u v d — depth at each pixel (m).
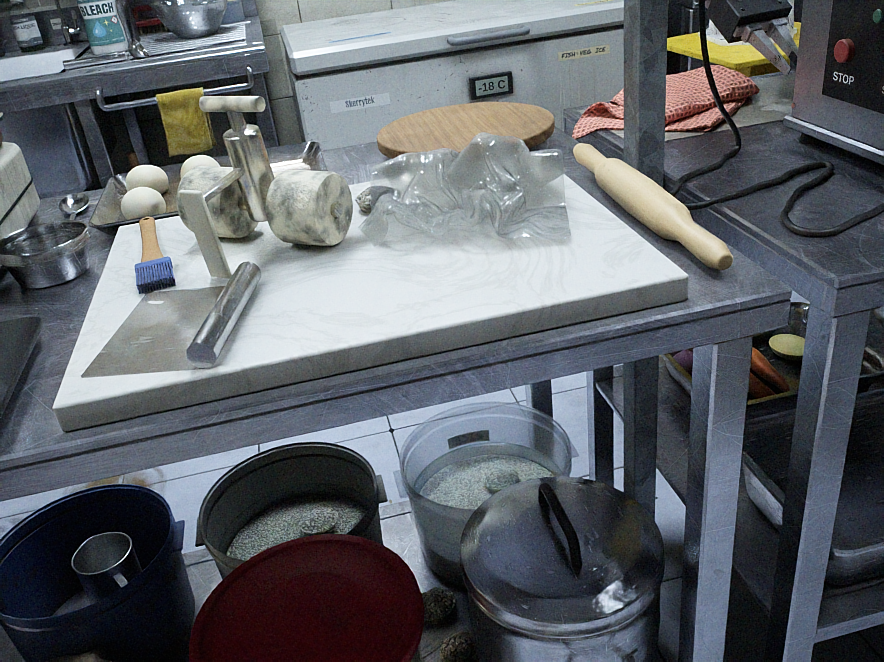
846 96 0.898
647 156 0.954
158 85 1.975
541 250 0.753
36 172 2.077
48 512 1.352
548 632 0.895
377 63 2.106
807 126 0.977
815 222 0.799
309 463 1.441
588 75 2.234
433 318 0.659
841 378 0.777
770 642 0.997
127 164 2.705
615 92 2.274
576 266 0.714
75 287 0.864
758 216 0.827
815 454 0.819
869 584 1.009
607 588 0.904
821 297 0.721
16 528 1.313
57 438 0.611
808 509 0.855
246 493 1.414
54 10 2.422
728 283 0.708
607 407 1.504
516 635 0.923
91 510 1.390
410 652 0.915
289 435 0.644
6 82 1.945
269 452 1.418
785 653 0.968
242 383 0.630
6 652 1.327
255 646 0.940
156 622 1.238
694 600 0.894
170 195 1.102
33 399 0.666
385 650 0.915
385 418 2.073
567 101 2.255
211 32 2.271
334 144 2.166
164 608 1.248
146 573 1.198
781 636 0.966
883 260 0.713
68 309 0.816
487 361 0.653
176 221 0.939
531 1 2.362
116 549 1.351
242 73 2.005
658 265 0.698
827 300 0.713
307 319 0.683
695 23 2.223
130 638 1.207
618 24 2.192
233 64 1.991
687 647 0.945
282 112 2.738
